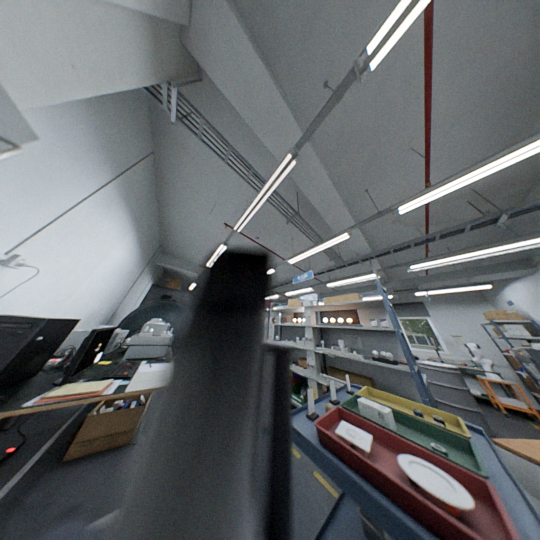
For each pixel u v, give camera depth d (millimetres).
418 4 507
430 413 604
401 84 991
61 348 1219
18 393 648
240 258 66
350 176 1588
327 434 385
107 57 476
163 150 1516
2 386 631
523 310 2450
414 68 929
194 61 932
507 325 2476
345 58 918
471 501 256
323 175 1306
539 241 1510
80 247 1180
